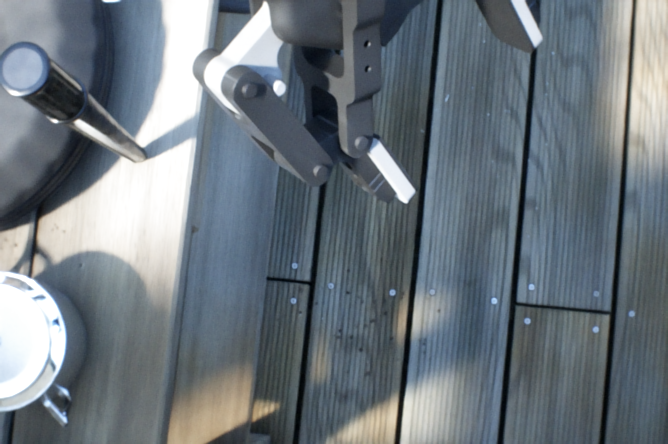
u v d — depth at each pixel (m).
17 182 0.741
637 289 1.619
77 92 0.609
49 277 0.802
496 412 1.612
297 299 1.652
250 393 1.322
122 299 0.797
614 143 1.647
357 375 1.633
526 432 1.607
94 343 0.794
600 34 1.667
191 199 0.814
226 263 1.341
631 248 1.627
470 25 1.682
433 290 1.639
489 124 1.662
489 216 1.646
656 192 1.634
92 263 0.801
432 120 1.669
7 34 0.741
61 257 0.803
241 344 1.328
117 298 0.797
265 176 1.350
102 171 0.809
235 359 1.327
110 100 0.814
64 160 0.754
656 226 1.628
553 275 1.630
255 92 0.353
